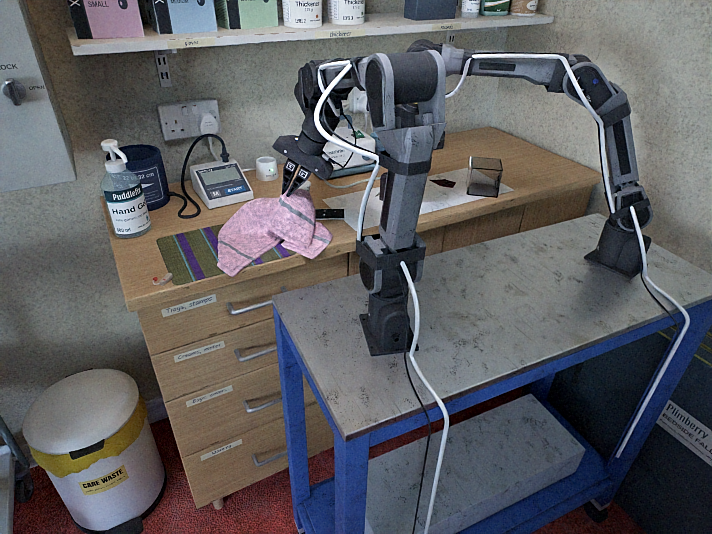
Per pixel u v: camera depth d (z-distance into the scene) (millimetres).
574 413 1514
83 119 1127
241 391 1145
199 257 983
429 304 880
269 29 1053
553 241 1077
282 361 943
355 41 1355
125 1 900
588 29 1345
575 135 1468
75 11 877
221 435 1188
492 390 755
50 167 914
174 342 981
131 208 1008
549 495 1253
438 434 1281
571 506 1246
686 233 1254
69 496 1254
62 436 1153
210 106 1221
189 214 1138
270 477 1514
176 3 953
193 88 1210
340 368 743
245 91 1276
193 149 1286
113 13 902
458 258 1010
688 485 1228
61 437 1151
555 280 951
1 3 765
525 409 1357
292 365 957
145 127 1201
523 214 1337
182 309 950
